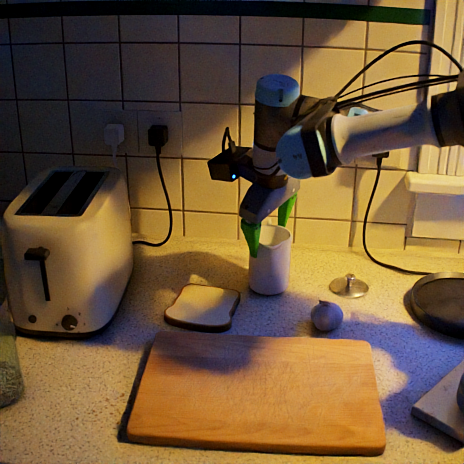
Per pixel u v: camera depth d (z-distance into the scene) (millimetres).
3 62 1124
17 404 801
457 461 711
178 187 1192
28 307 912
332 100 869
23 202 932
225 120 1122
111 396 823
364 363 862
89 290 902
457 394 790
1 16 1083
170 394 803
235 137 1134
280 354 882
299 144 736
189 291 1042
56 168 1063
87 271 890
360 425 750
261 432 742
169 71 1095
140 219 1234
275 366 858
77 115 1154
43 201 993
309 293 1062
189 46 1070
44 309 911
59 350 912
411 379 855
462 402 767
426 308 989
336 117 743
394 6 994
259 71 1074
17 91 1147
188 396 800
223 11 1034
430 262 1159
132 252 1104
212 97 1106
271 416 767
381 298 1047
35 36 1095
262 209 942
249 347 897
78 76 1119
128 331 960
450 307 991
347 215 1172
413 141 702
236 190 1180
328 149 740
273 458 726
